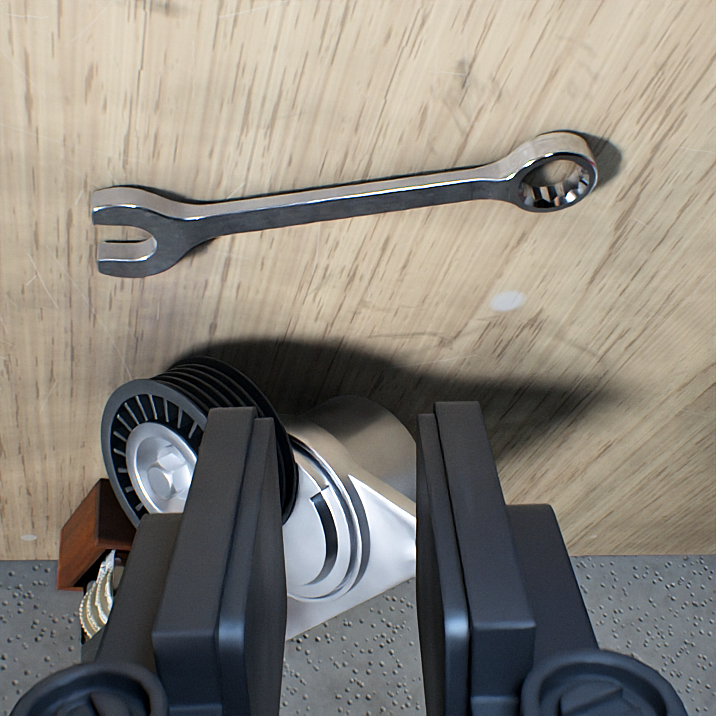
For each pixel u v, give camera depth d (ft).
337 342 0.967
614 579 1.708
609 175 0.785
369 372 1.025
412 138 0.726
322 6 0.615
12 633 1.415
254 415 0.359
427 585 0.328
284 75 0.661
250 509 0.306
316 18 0.623
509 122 0.721
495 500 0.300
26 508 1.243
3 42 0.615
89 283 0.843
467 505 0.298
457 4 0.624
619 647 1.641
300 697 1.468
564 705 0.238
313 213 0.759
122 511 1.176
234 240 0.811
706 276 0.928
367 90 0.680
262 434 0.348
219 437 0.339
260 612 0.302
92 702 0.244
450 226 0.823
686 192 0.814
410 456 0.994
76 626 1.442
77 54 0.629
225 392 0.887
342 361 1.000
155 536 0.331
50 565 1.480
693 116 0.735
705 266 0.913
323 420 0.979
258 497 0.312
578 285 0.920
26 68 0.635
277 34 0.631
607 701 0.242
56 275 0.829
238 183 0.751
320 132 0.711
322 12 0.619
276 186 0.758
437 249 0.849
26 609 1.437
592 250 0.873
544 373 1.064
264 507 0.322
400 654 1.541
